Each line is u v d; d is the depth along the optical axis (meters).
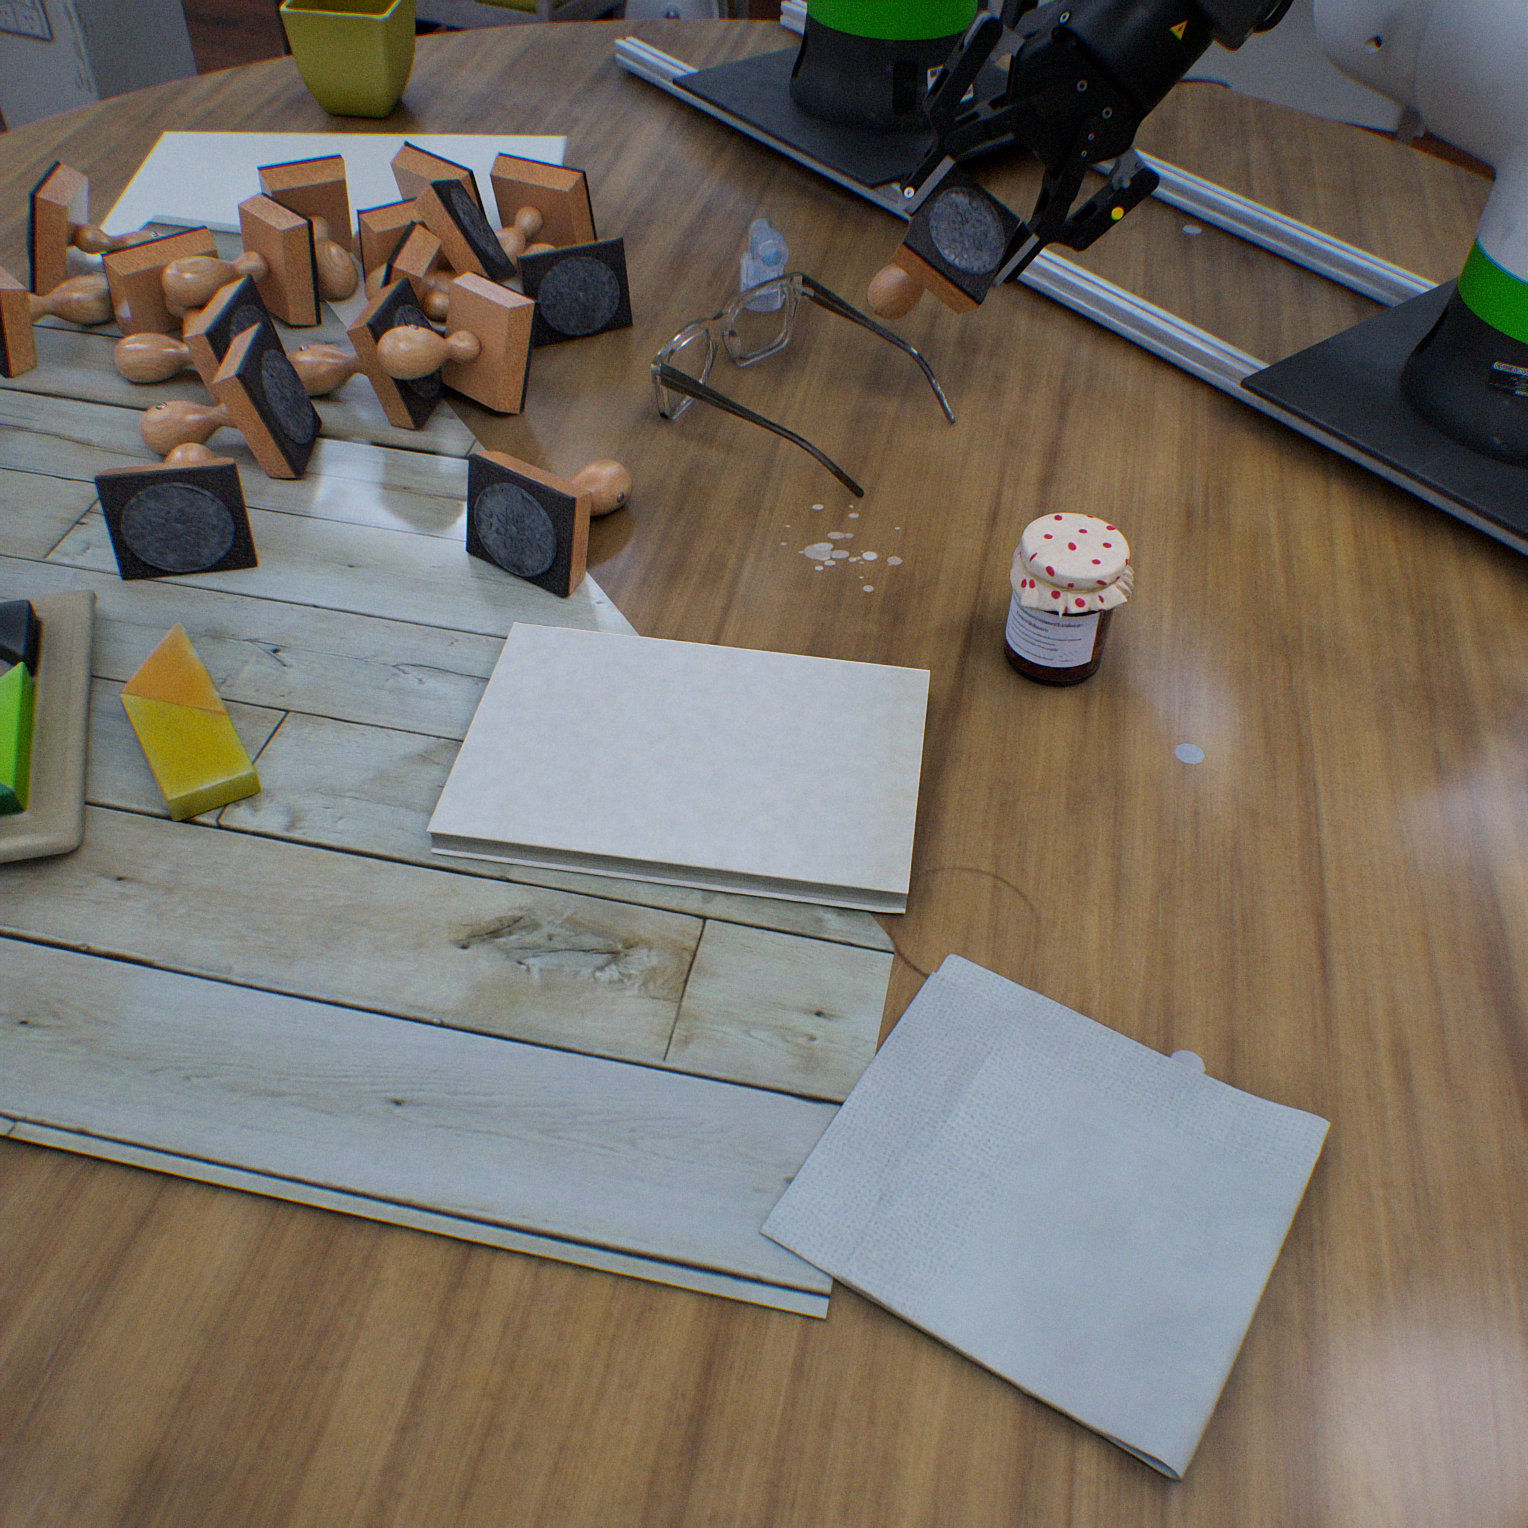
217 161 1.145
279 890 0.623
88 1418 0.470
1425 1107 0.564
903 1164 0.538
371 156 1.157
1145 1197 0.530
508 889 0.628
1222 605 0.780
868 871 0.621
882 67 1.118
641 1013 0.585
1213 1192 0.531
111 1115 0.544
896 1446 0.470
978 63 0.768
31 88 2.433
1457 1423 0.479
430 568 0.785
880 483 0.853
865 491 0.847
